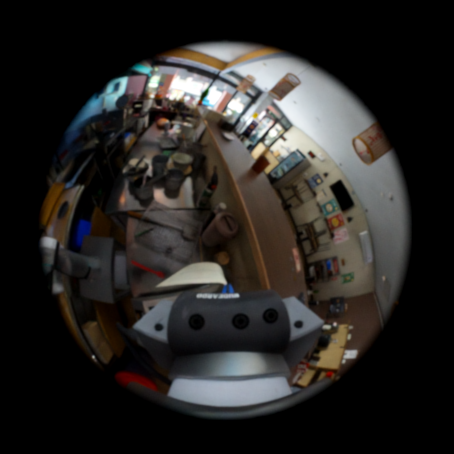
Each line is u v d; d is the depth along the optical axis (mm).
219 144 552
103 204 768
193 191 693
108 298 255
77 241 207
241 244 488
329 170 1932
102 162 593
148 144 617
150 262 415
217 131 691
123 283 571
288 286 376
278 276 361
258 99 1464
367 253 963
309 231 2146
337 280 1886
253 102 1429
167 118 1582
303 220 3168
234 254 542
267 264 350
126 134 702
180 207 599
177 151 768
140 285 344
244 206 400
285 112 1778
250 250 439
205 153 807
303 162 2385
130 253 369
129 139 833
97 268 262
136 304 241
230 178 456
